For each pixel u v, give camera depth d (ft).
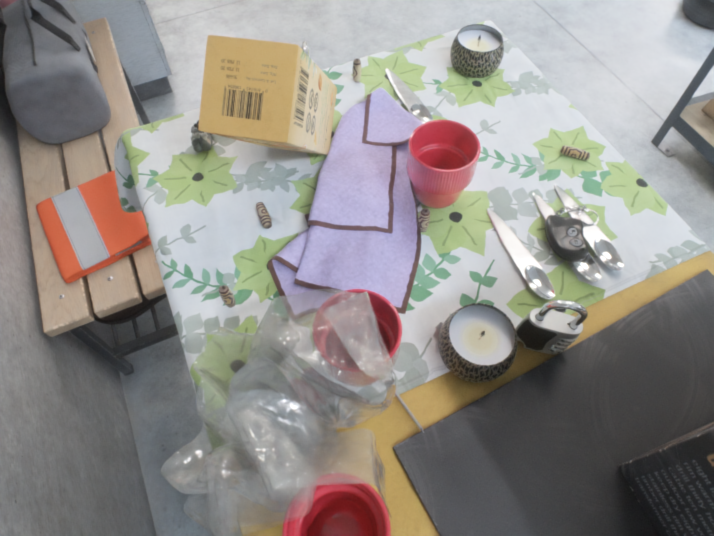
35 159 4.152
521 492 1.486
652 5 7.586
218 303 1.833
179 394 4.588
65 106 3.968
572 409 1.609
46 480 2.754
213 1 7.729
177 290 1.850
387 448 1.572
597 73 6.777
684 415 1.593
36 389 3.048
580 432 1.572
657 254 1.920
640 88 6.620
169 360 4.756
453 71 2.471
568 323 1.572
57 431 3.099
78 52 4.008
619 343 1.722
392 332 1.579
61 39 4.034
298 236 1.940
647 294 1.835
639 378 1.658
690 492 1.225
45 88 3.786
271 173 2.147
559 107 2.330
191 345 1.738
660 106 6.443
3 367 2.779
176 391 4.602
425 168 1.776
